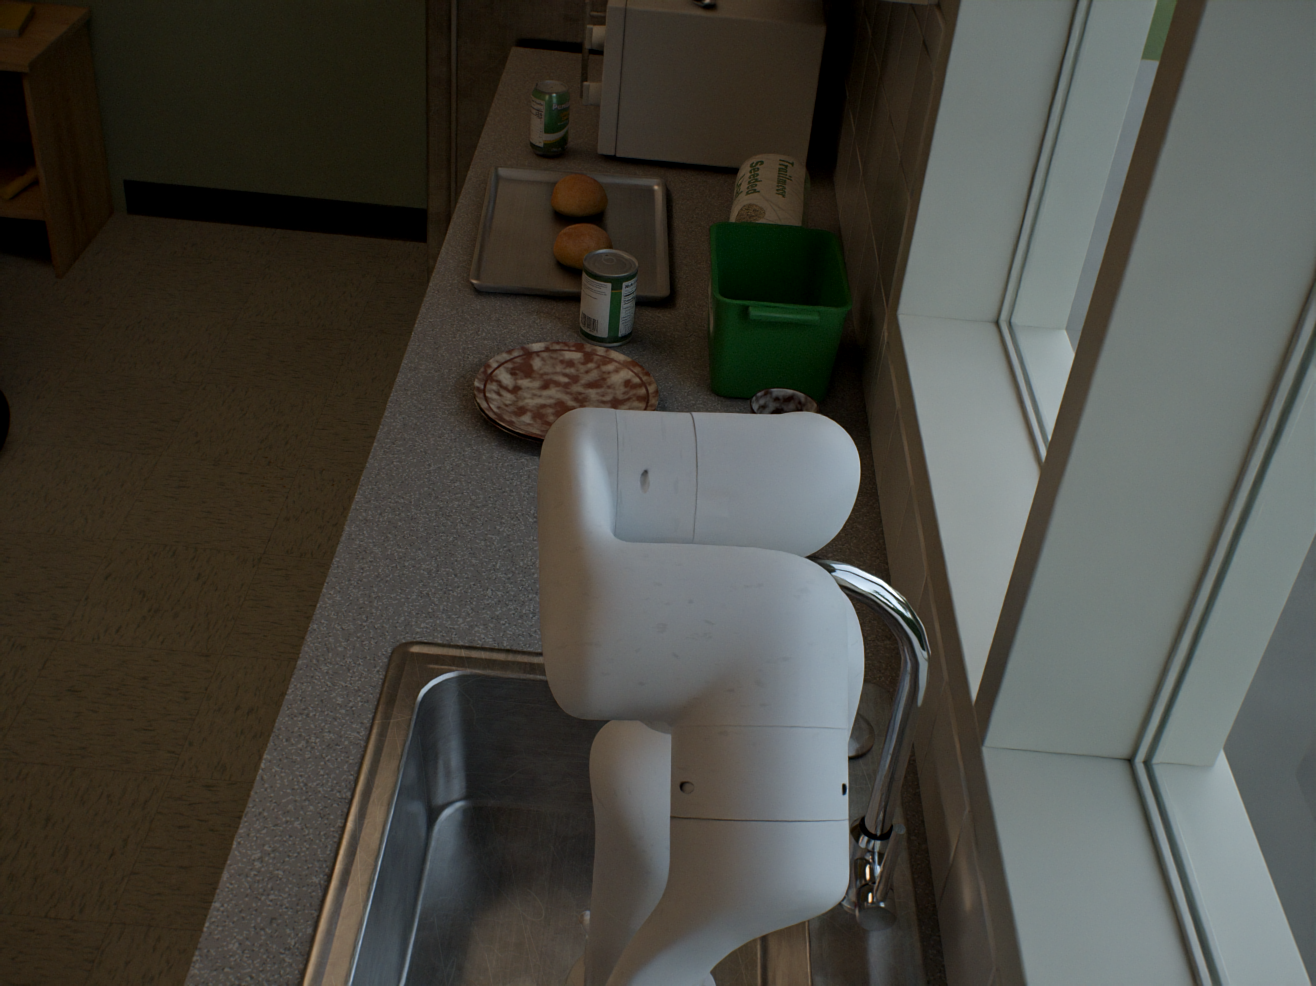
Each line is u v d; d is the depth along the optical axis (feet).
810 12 7.900
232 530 10.046
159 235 13.378
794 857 2.143
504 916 4.738
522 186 7.861
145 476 10.450
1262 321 3.159
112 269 12.799
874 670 5.015
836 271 6.432
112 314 12.193
